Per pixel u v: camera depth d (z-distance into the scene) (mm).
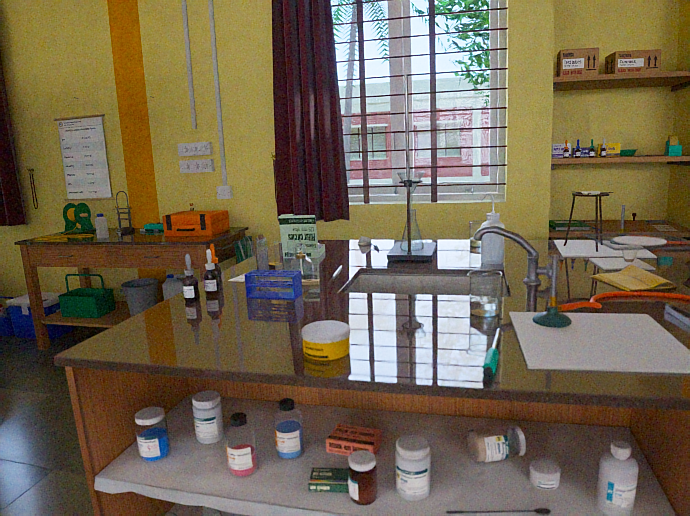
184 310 1279
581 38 3265
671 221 3280
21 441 2320
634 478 861
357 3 3061
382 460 1092
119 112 3595
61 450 2240
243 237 3510
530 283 1380
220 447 1167
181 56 3392
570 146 3257
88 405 1054
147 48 3439
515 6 2839
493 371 836
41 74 3691
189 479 1049
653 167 3324
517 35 2870
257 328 1122
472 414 1256
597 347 913
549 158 2972
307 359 939
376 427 1228
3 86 3704
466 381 820
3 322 3796
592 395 754
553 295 1046
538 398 775
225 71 3340
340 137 3158
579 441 1120
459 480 1011
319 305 1274
